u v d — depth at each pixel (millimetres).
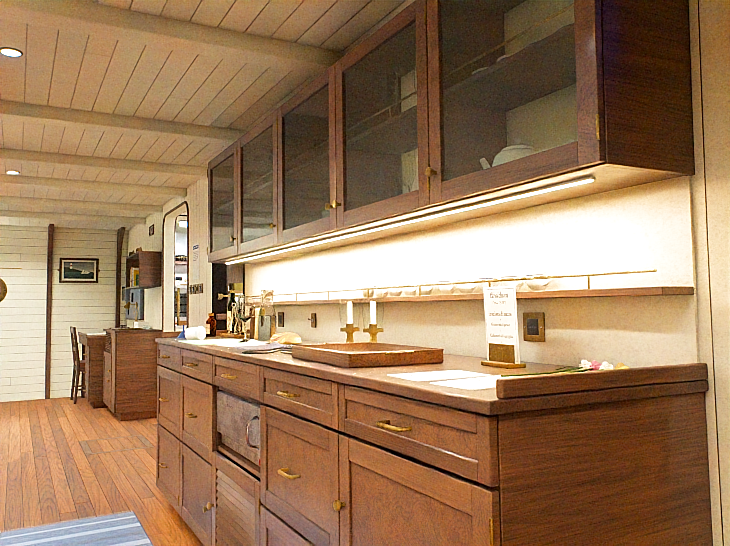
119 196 6087
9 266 8060
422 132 1844
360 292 2766
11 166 4787
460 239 2145
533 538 1142
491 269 2002
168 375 3458
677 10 1418
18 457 4864
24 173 5033
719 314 1364
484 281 1881
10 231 8027
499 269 1969
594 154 1291
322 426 1737
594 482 1219
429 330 2297
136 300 7690
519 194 1601
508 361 1685
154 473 4311
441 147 1766
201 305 5192
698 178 1412
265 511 2091
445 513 1233
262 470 2123
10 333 8046
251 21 2417
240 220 3349
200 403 2877
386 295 2570
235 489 2383
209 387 2722
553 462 1174
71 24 2272
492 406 1104
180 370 3207
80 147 4250
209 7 2303
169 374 3436
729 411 1343
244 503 2293
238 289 5216
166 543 3022
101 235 8518
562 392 1183
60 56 2734
